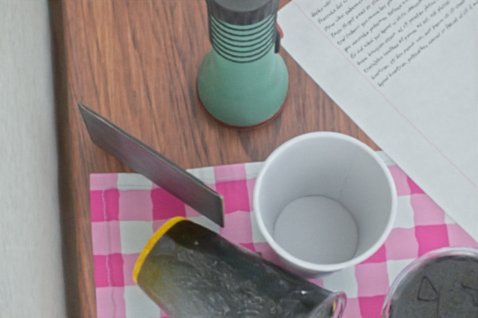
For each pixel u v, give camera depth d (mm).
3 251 659
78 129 888
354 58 903
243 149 884
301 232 857
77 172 879
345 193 844
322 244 855
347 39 907
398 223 867
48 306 807
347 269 857
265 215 803
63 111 994
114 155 870
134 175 877
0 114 690
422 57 903
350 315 848
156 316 848
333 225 859
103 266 858
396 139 884
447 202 871
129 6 916
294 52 904
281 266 857
